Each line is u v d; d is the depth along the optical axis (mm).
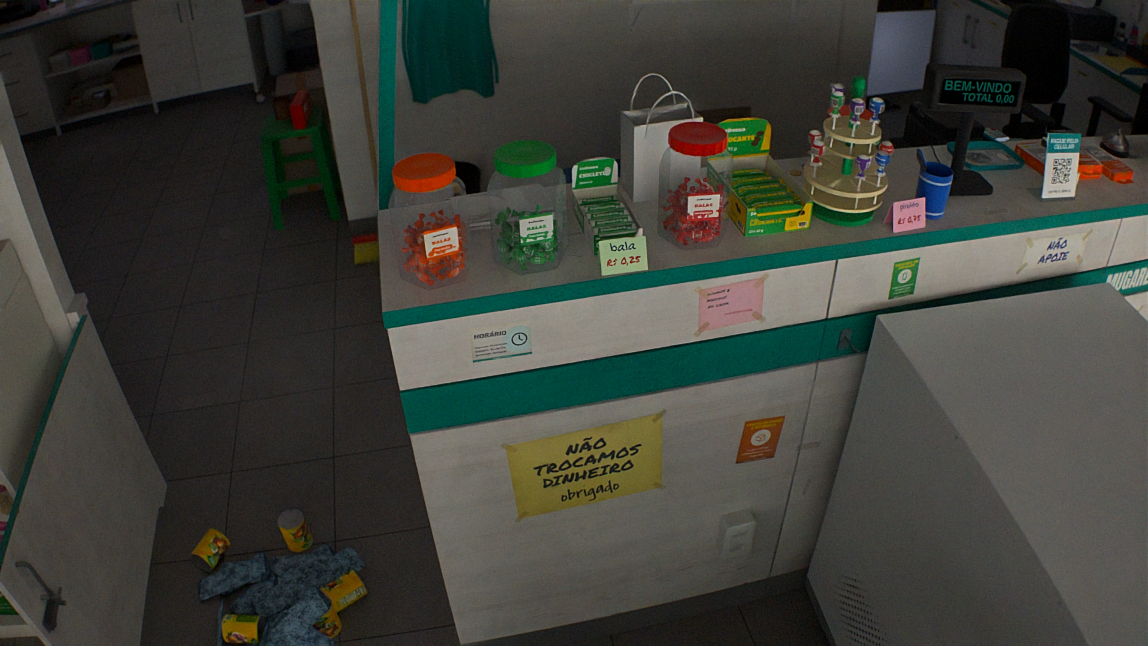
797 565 1954
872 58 4446
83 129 4966
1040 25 3162
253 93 5167
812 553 1938
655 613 1935
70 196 4098
